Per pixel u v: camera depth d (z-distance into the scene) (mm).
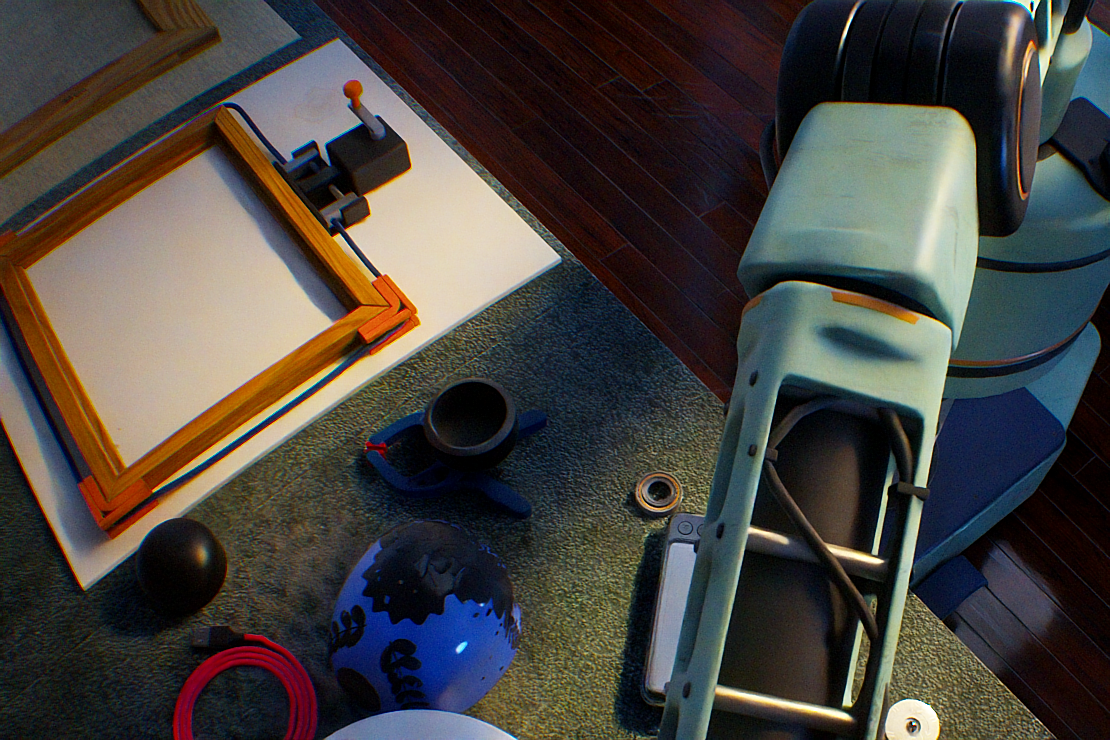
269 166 764
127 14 864
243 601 645
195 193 769
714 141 2015
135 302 719
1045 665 1647
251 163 763
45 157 776
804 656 358
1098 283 956
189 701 609
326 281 740
